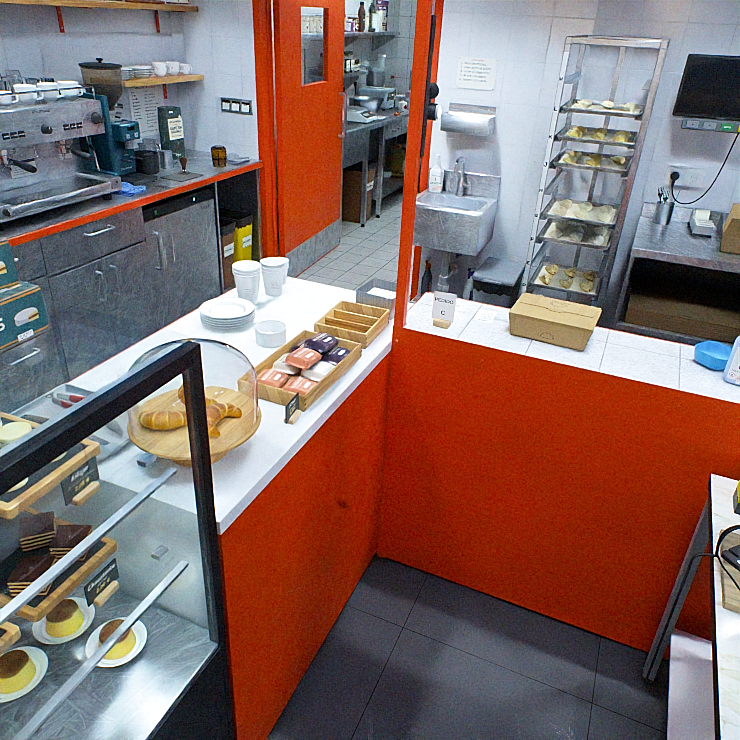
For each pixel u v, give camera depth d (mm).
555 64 3231
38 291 1003
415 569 2346
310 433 1545
